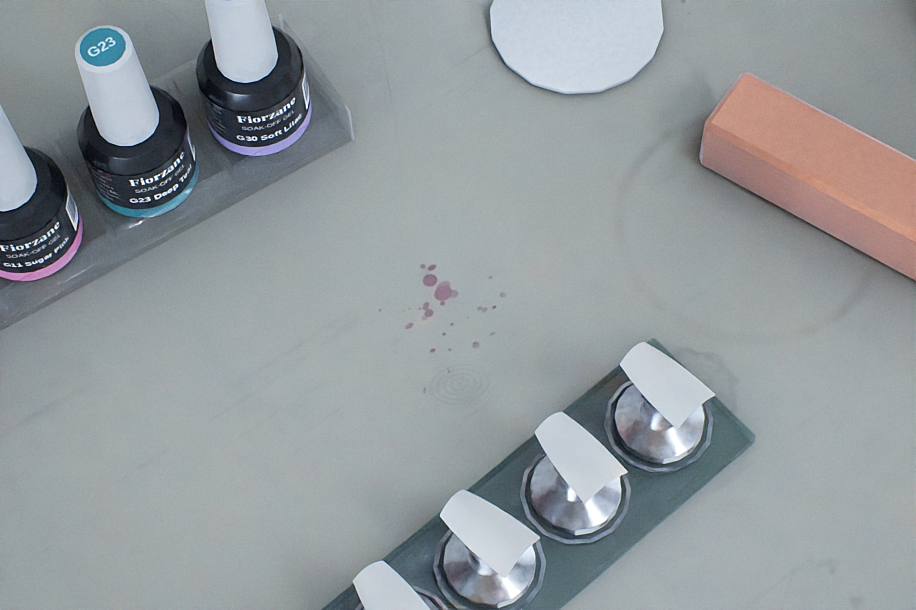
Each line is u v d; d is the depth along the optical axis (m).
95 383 0.588
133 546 0.565
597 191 0.612
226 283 0.602
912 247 0.579
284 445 0.578
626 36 0.632
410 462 0.574
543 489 0.556
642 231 0.605
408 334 0.592
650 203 0.610
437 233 0.607
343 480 0.572
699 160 0.616
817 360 0.584
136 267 0.605
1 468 0.577
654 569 0.557
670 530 0.562
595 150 0.619
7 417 0.584
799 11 0.640
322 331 0.594
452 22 0.642
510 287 0.598
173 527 0.567
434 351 0.590
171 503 0.571
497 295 0.597
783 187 0.595
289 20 0.644
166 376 0.589
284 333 0.594
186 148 0.592
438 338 0.591
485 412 0.580
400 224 0.609
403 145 0.622
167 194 0.597
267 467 0.575
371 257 0.604
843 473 0.568
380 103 0.629
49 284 0.604
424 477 0.572
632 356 0.545
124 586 0.560
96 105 0.563
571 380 0.584
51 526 0.569
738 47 0.634
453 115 0.626
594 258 0.602
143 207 0.599
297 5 0.647
